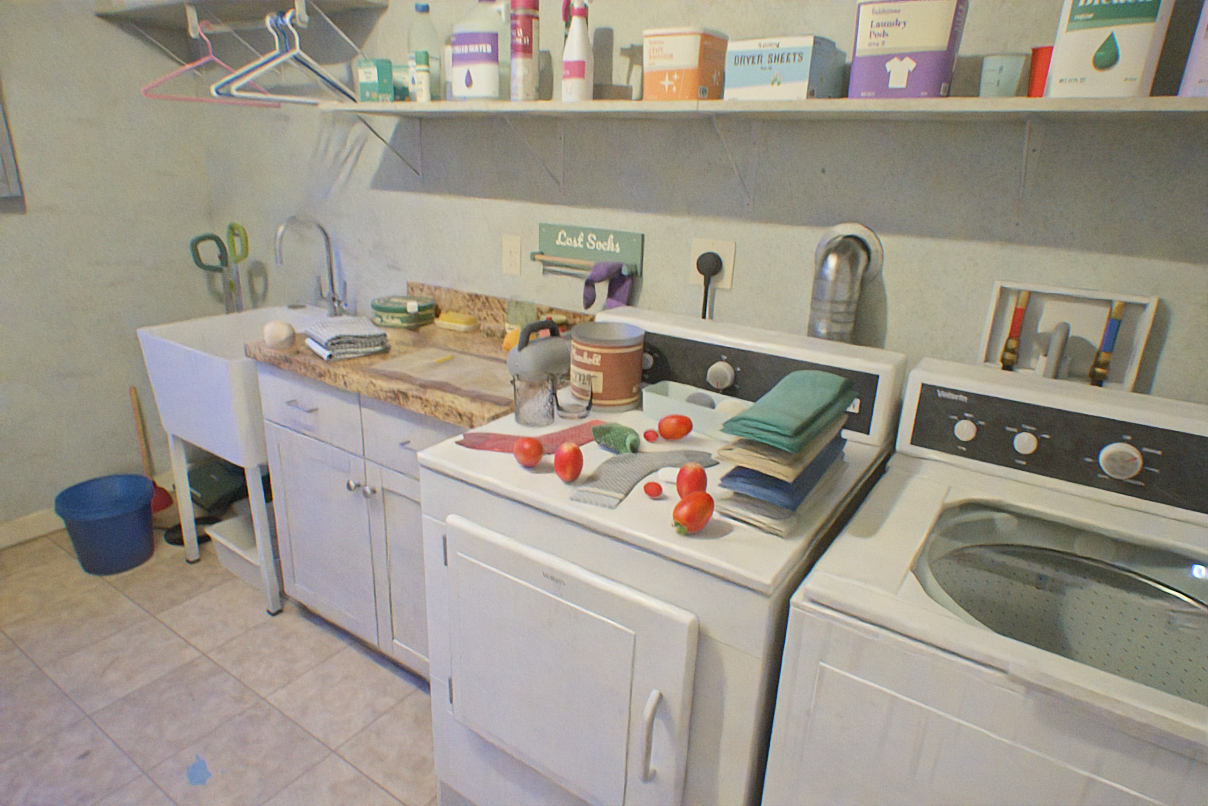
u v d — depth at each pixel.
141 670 2.036
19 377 2.544
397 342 2.011
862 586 0.929
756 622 0.977
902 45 1.197
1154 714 0.730
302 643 2.170
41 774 1.695
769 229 1.653
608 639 1.098
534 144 1.966
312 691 1.982
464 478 1.239
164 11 2.379
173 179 2.824
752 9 1.552
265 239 2.806
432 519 1.330
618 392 1.513
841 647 0.913
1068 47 1.088
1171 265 1.261
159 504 2.889
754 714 1.020
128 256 2.751
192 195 2.896
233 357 2.544
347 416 1.805
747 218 1.676
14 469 2.591
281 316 2.622
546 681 1.207
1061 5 1.256
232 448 2.122
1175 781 0.734
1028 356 1.416
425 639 1.871
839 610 0.918
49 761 1.731
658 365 1.622
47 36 2.405
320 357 1.844
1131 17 1.035
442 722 1.484
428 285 2.319
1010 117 1.225
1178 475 1.125
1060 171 1.316
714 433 1.408
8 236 2.433
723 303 1.766
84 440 2.761
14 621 2.219
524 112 1.671
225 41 2.632
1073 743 0.781
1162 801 0.746
